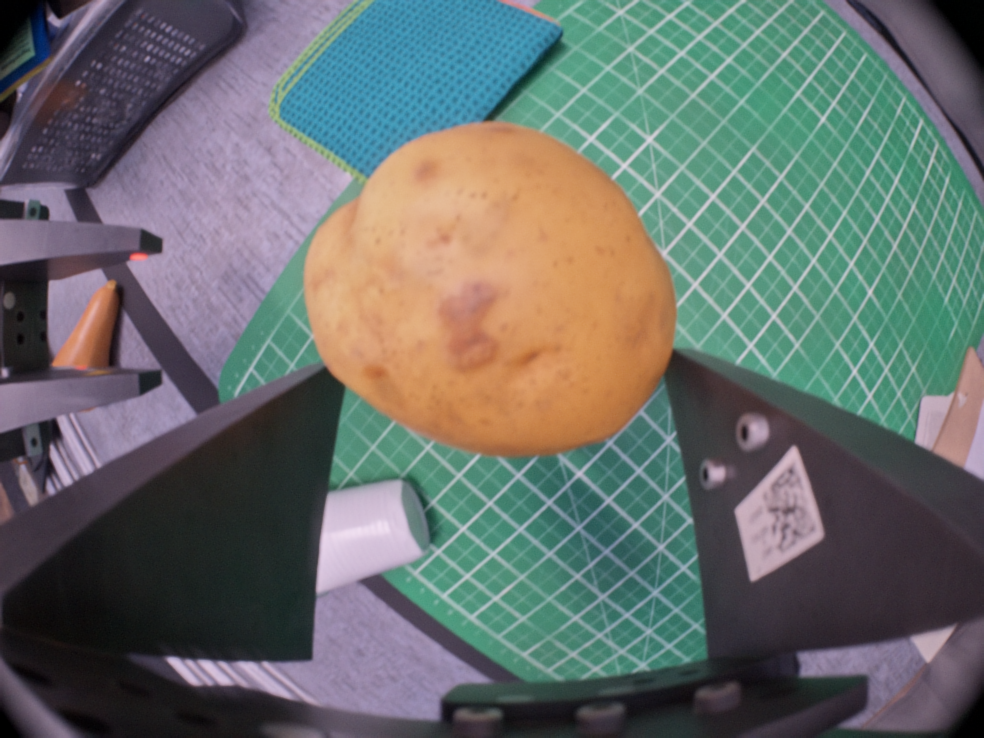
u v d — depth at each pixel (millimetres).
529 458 250
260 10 236
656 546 246
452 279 63
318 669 304
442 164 63
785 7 178
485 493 257
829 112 190
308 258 84
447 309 64
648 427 238
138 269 280
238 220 260
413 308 66
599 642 260
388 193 65
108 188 278
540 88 221
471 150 64
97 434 313
